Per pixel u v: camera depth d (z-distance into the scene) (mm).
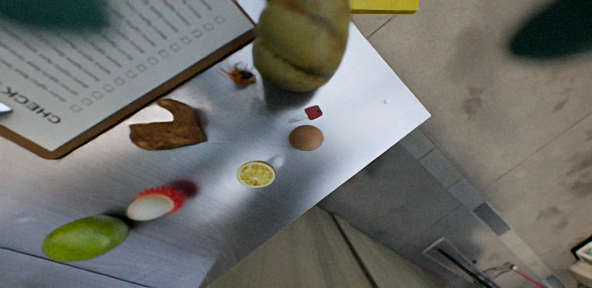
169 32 134
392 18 924
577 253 2003
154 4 127
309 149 143
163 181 173
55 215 165
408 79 1046
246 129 171
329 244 749
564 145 1475
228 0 134
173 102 133
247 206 198
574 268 2173
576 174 1632
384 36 944
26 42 122
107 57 132
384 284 694
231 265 221
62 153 148
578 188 1708
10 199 154
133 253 192
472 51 1061
